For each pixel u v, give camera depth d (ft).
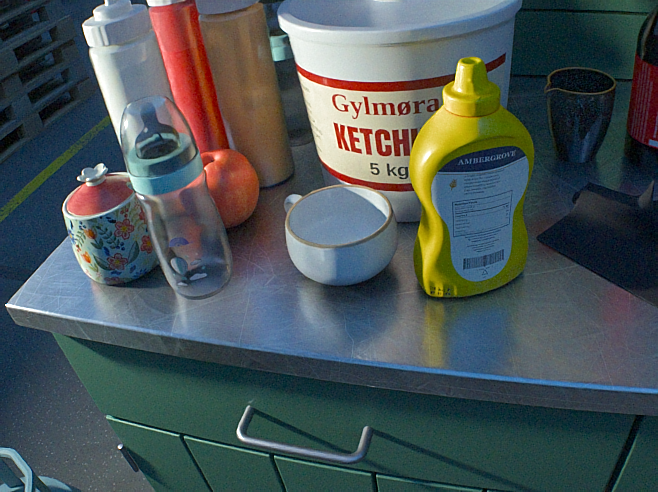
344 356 1.444
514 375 1.317
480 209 1.386
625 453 1.499
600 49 2.467
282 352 1.489
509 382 1.315
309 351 1.474
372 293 1.615
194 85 2.189
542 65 2.602
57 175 9.388
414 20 1.477
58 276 1.885
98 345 1.876
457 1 1.583
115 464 4.706
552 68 2.595
